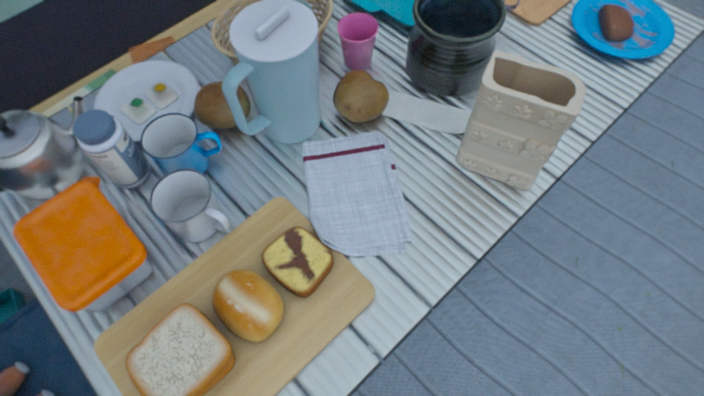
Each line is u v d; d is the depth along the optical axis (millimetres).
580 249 1429
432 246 694
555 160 761
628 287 1368
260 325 590
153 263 693
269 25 623
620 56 846
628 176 1550
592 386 1240
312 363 617
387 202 727
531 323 1324
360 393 1247
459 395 1238
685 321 1316
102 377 617
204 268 672
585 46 884
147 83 863
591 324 1318
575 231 1459
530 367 1267
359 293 647
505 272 1400
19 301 1367
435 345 1302
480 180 747
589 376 1252
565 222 1475
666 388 1233
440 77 793
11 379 851
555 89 634
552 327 1317
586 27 893
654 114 1672
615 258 1412
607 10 891
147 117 820
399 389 1249
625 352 1280
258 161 777
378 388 1252
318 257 652
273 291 619
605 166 1572
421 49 783
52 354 902
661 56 866
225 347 570
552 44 889
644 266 1397
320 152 779
